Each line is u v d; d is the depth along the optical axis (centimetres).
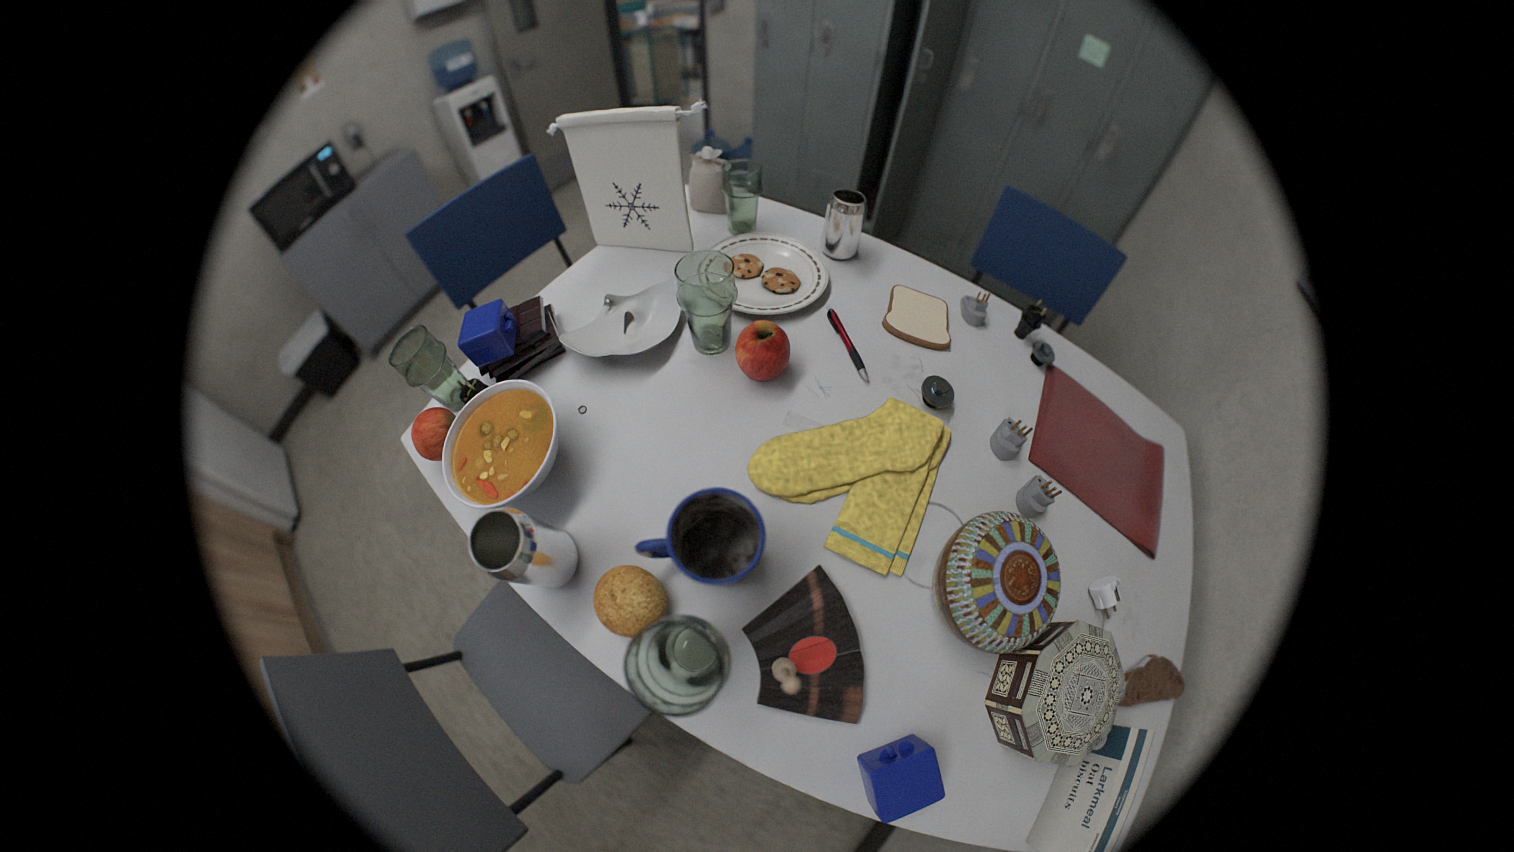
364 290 117.2
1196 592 29.6
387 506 102.7
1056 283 73.5
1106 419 44.4
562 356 47.9
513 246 77.3
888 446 39.7
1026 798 20.2
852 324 51.9
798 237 62.5
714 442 42.1
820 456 40.2
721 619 32.6
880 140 152.9
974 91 91.2
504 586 56.3
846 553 35.0
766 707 28.3
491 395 38.1
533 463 34.5
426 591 89.6
